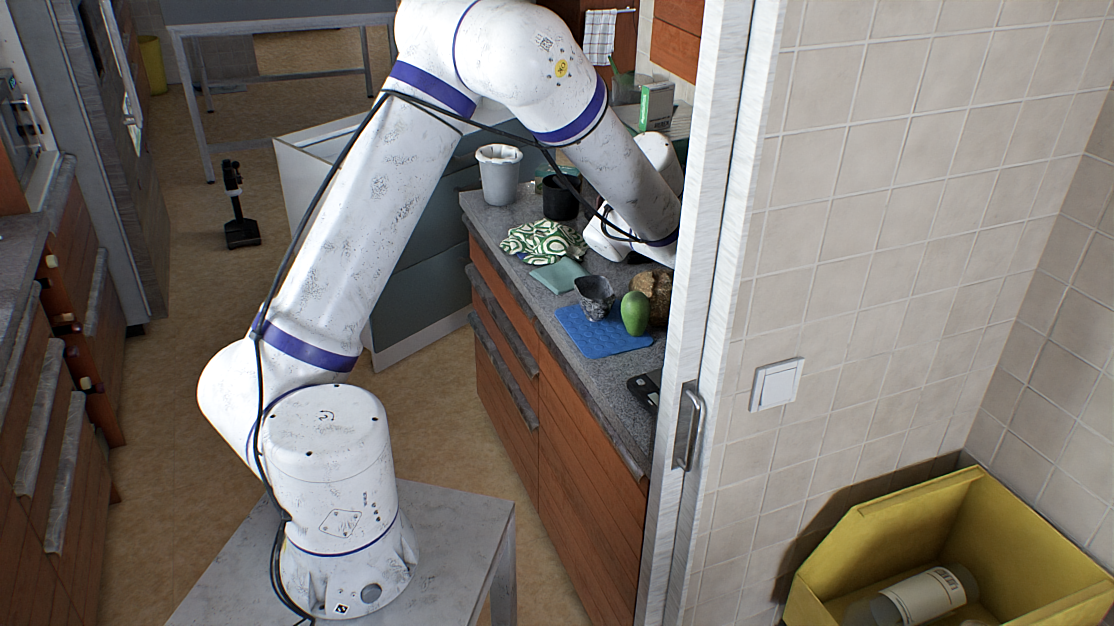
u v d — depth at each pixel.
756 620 1.540
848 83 0.929
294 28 4.119
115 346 2.749
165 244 3.451
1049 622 1.172
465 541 1.196
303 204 2.803
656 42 1.585
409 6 1.098
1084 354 1.232
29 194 2.311
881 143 1.001
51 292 2.257
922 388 1.338
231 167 3.734
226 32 4.015
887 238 1.100
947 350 1.304
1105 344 1.197
